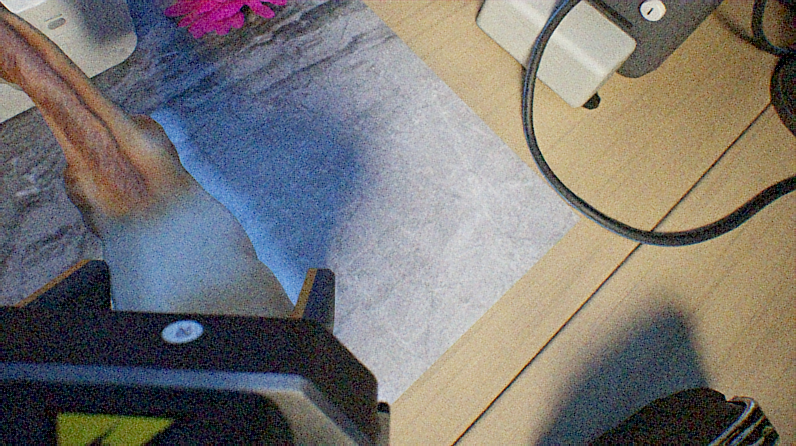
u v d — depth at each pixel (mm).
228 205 340
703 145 406
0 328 139
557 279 345
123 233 209
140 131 221
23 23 209
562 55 377
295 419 124
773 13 480
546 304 337
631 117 410
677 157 398
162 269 199
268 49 397
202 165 350
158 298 194
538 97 408
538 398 311
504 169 375
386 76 399
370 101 387
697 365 331
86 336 137
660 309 344
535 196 369
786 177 402
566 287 343
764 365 336
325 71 395
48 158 340
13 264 309
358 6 426
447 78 406
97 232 219
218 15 383
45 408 117
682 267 359
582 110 408
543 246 353
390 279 331
